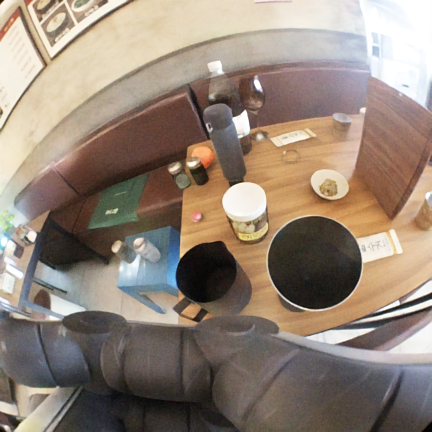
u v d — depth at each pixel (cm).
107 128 91.2
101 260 138.6
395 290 22.2
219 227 44.7
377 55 126.2
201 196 52.7
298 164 49.0
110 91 79.3
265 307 31.0
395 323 17.9
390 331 14.7
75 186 121.3
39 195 121.7
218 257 32.7
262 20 53.5
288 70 70.0
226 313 28.5
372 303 23.4
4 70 31.9
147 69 73.5
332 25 46.5
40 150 96.7
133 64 69.8
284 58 70.5
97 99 81.1
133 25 51.1
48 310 74.1
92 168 110.9
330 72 66.4
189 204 52.3
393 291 22.3
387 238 27.7
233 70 76.2
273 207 43.3
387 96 18.6
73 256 152.7
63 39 41.7
